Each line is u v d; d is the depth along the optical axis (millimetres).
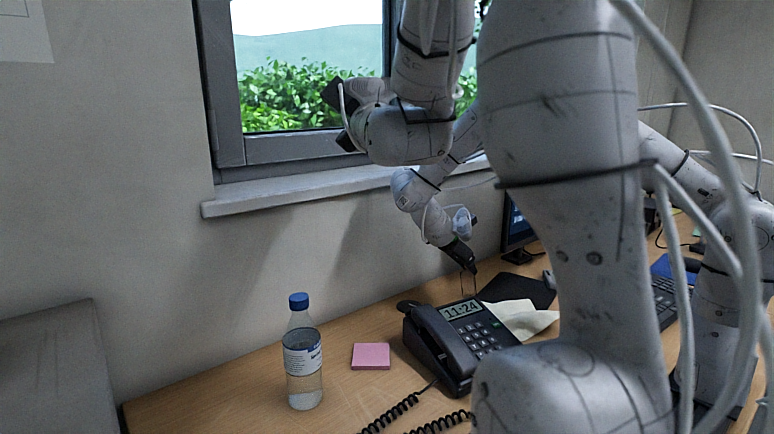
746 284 151
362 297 1019
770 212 558
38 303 603
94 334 544
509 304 1004
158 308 713
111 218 639
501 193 1311
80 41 570
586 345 254
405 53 376
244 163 863
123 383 703
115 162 627
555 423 209
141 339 706
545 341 266
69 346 518
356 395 728
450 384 723
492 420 238
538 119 216
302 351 657
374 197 974
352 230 953
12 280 578
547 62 212
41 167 572
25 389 443
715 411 187
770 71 1847
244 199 755
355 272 987
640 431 218
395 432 649
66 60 564
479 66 251
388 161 457
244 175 890
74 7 558
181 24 643
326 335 908
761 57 1862
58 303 619
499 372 238
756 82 1890
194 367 778
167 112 657
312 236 886
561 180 217
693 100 152
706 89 2040
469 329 836
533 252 1385
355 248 971
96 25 577
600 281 240
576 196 223
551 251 263
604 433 212
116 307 671
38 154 567
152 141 653
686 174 642
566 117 211
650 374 229
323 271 925
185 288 736
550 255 269
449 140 454
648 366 229
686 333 216
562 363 236
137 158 644
